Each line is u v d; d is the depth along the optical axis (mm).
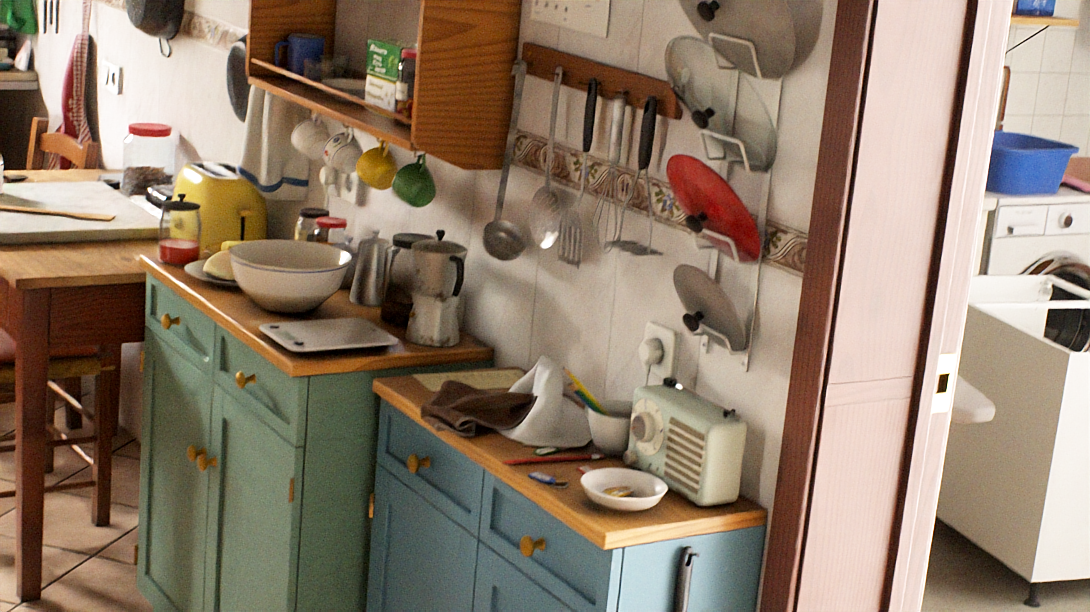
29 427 4040
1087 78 6494
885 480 2729
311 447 3282
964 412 3253
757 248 2688
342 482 3336
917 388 2709
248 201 4177
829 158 2563
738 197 2644
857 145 2530
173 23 4763
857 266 2584
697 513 2702
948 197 2630
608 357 3105
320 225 3826
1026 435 4591
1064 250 5776
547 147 3236
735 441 2708
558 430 3010
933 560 4908
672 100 2872
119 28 5200
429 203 3460
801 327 2637
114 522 4653
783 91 2664
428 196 3439
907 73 2538
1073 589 4792
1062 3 6330
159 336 3856
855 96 2510
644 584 2655
